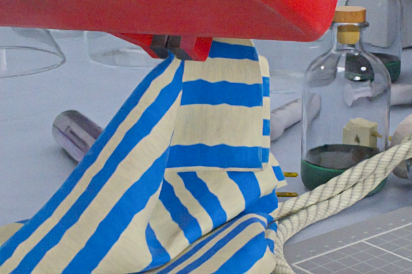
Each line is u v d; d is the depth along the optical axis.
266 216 0.494
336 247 0.497
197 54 0.472
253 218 0.469
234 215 0.486
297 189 0.594
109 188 0.466
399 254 0.487
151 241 0.479
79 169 0.482
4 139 0.712
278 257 0.462
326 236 0.512
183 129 0.501
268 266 0.441
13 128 0.742
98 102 0.819
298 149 0.677
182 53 0.474
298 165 0.641
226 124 0.490
